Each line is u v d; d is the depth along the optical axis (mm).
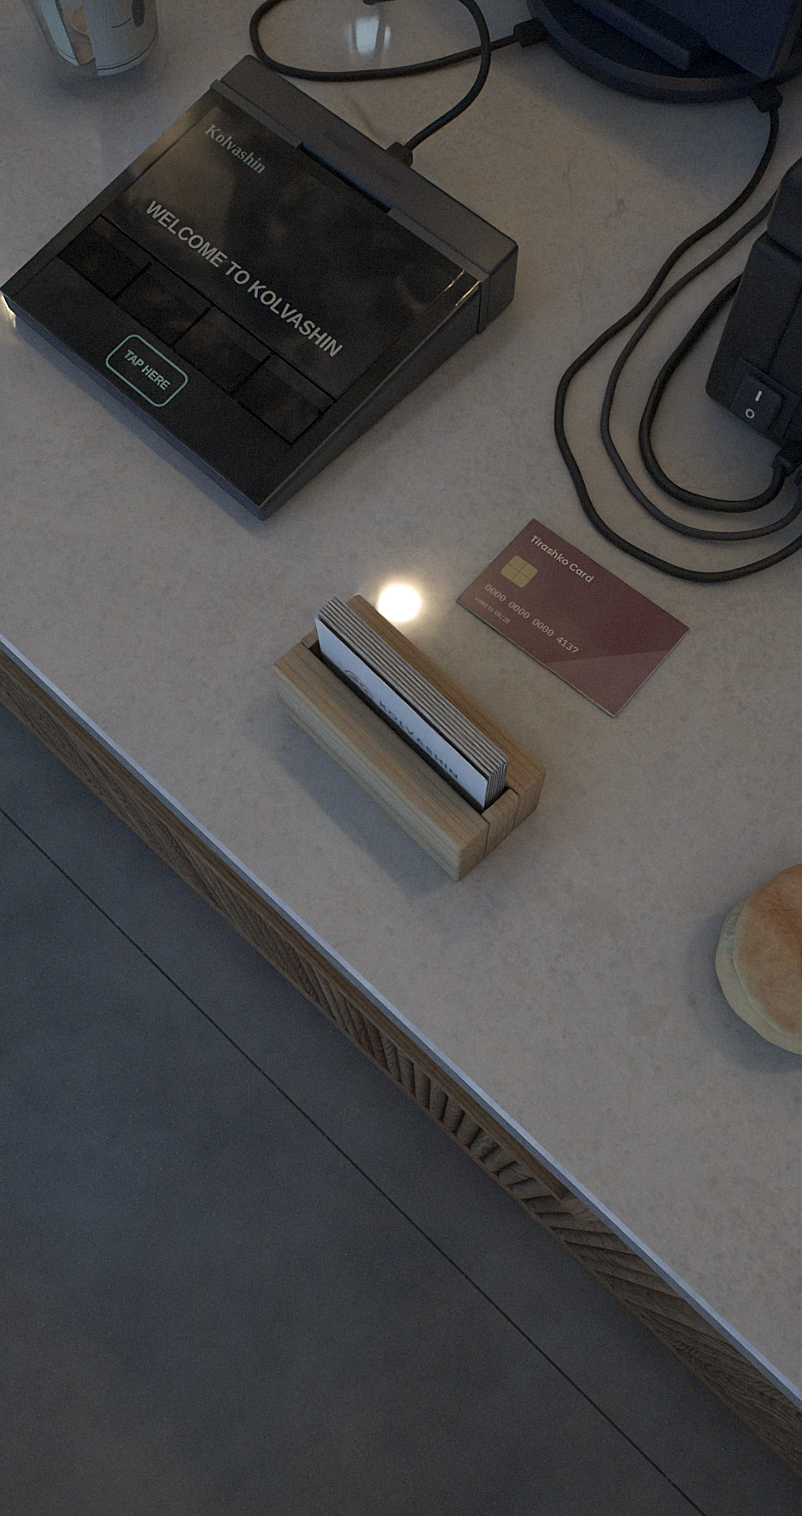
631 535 541
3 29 655
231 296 558
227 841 495
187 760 508
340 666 469
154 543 544
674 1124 454
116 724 514
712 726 508
